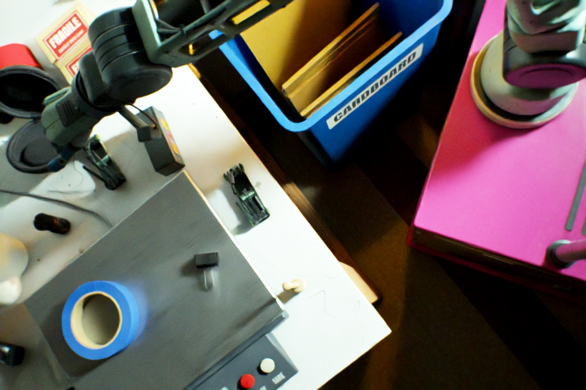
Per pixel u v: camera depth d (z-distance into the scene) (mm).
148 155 949
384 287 1713
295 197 1635
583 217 1053
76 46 941
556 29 781
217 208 910
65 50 932
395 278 1710
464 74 1135
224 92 1722
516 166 1090
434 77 1772
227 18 591
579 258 926
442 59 1601
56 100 732
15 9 986
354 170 1783
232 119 1583
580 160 1068
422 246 1551
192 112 943
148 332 844
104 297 867
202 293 835
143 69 607
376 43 1548
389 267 1719
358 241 1749
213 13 561
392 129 1776
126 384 840
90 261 880
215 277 835
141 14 599
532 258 1061
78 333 849
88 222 954
